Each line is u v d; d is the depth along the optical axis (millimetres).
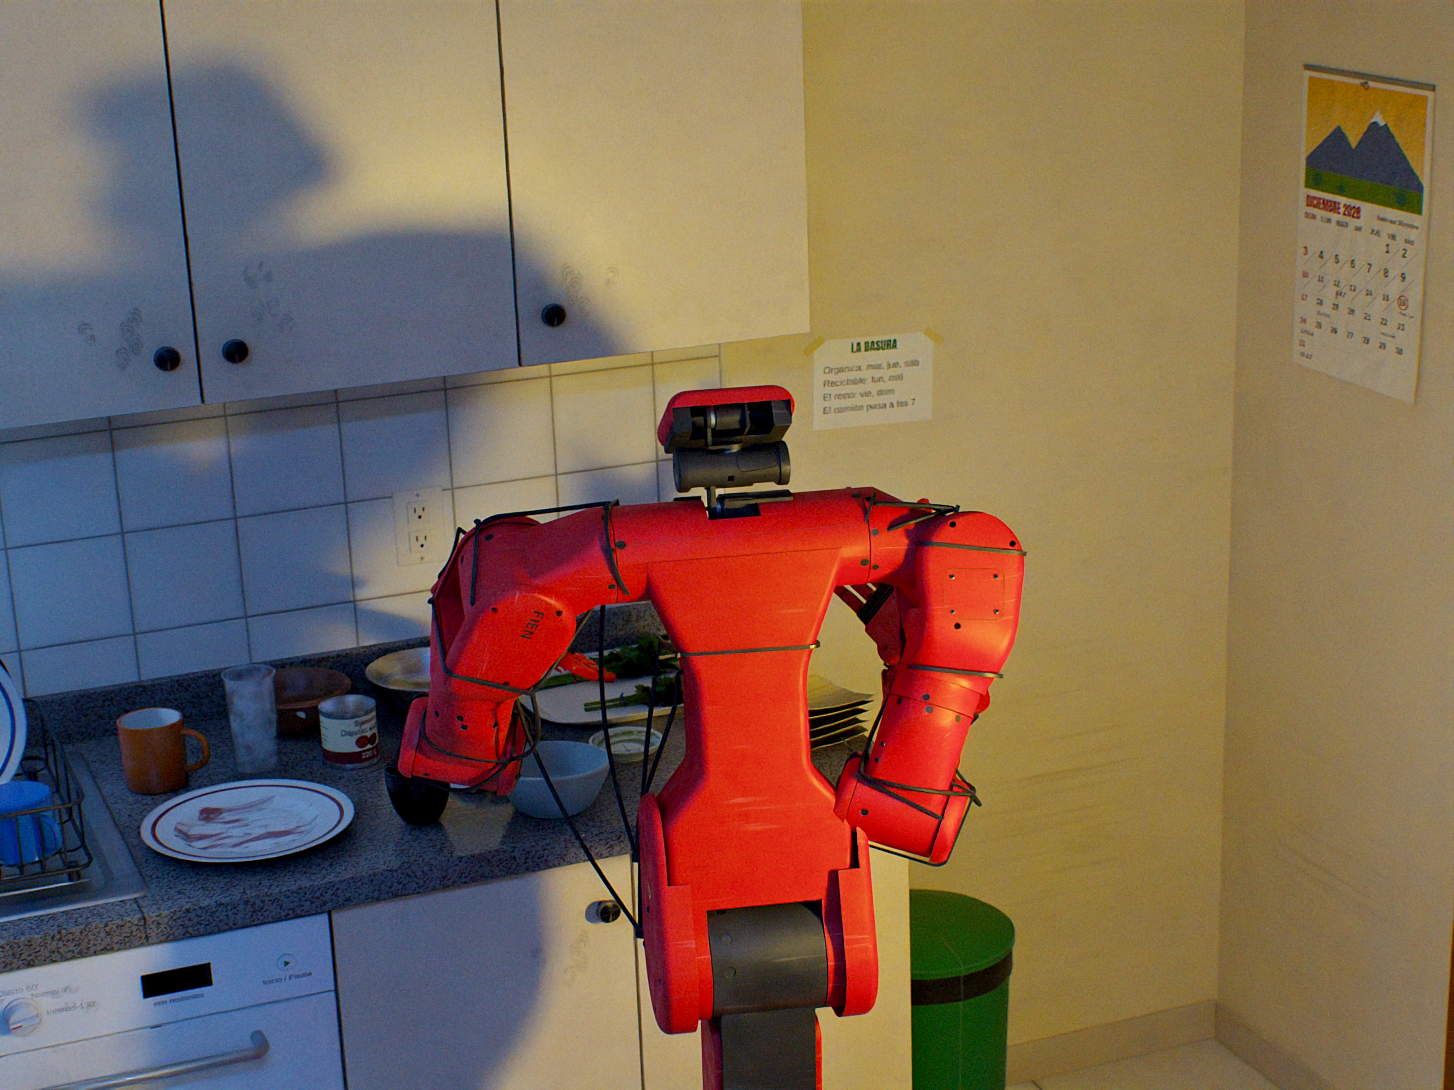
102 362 3070
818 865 2637
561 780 3157
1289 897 4153
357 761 3383
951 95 3743
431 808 3178
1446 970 3789
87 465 3430
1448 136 3487
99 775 3396
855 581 2611
